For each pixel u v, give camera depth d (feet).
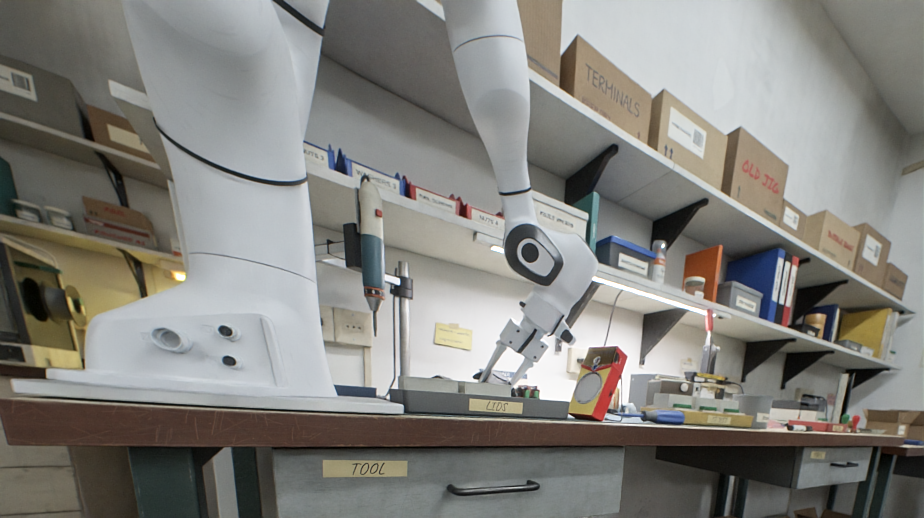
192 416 1.171
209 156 1.302
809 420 4.096
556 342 4.494
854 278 6.386
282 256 1.454
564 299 2.559
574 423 1.964
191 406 1.236
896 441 4.673
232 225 1.362
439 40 2.725
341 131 3.090
